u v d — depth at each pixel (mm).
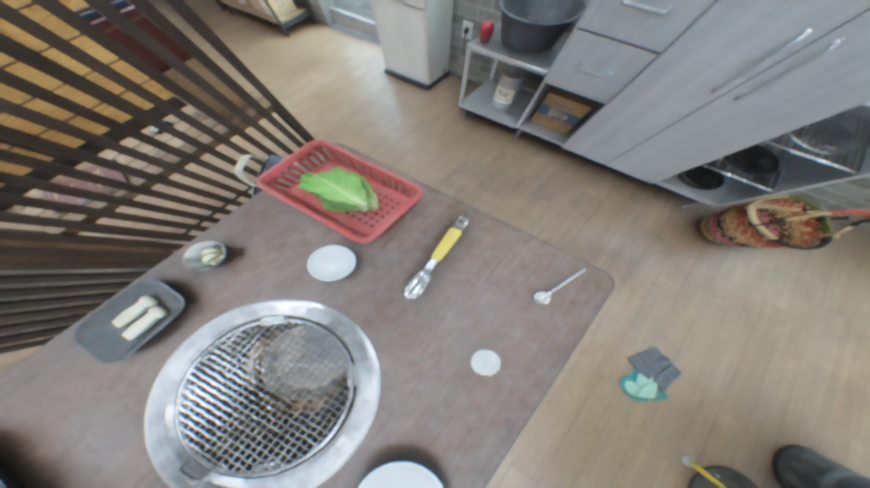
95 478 244
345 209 345
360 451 253
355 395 302
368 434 258
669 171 970
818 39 495
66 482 242
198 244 313
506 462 788
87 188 666
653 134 861
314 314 301
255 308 304
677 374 873
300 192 367
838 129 795
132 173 639
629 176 1212
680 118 766
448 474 246
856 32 464
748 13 509
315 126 1324
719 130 741
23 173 1077
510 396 272
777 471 775
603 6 614
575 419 833
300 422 300
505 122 1191
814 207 877
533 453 797
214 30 1640
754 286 1009
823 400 858
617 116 867
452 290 316
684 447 806
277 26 1660
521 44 846
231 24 1666
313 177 324
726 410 845
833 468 717
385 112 1366
